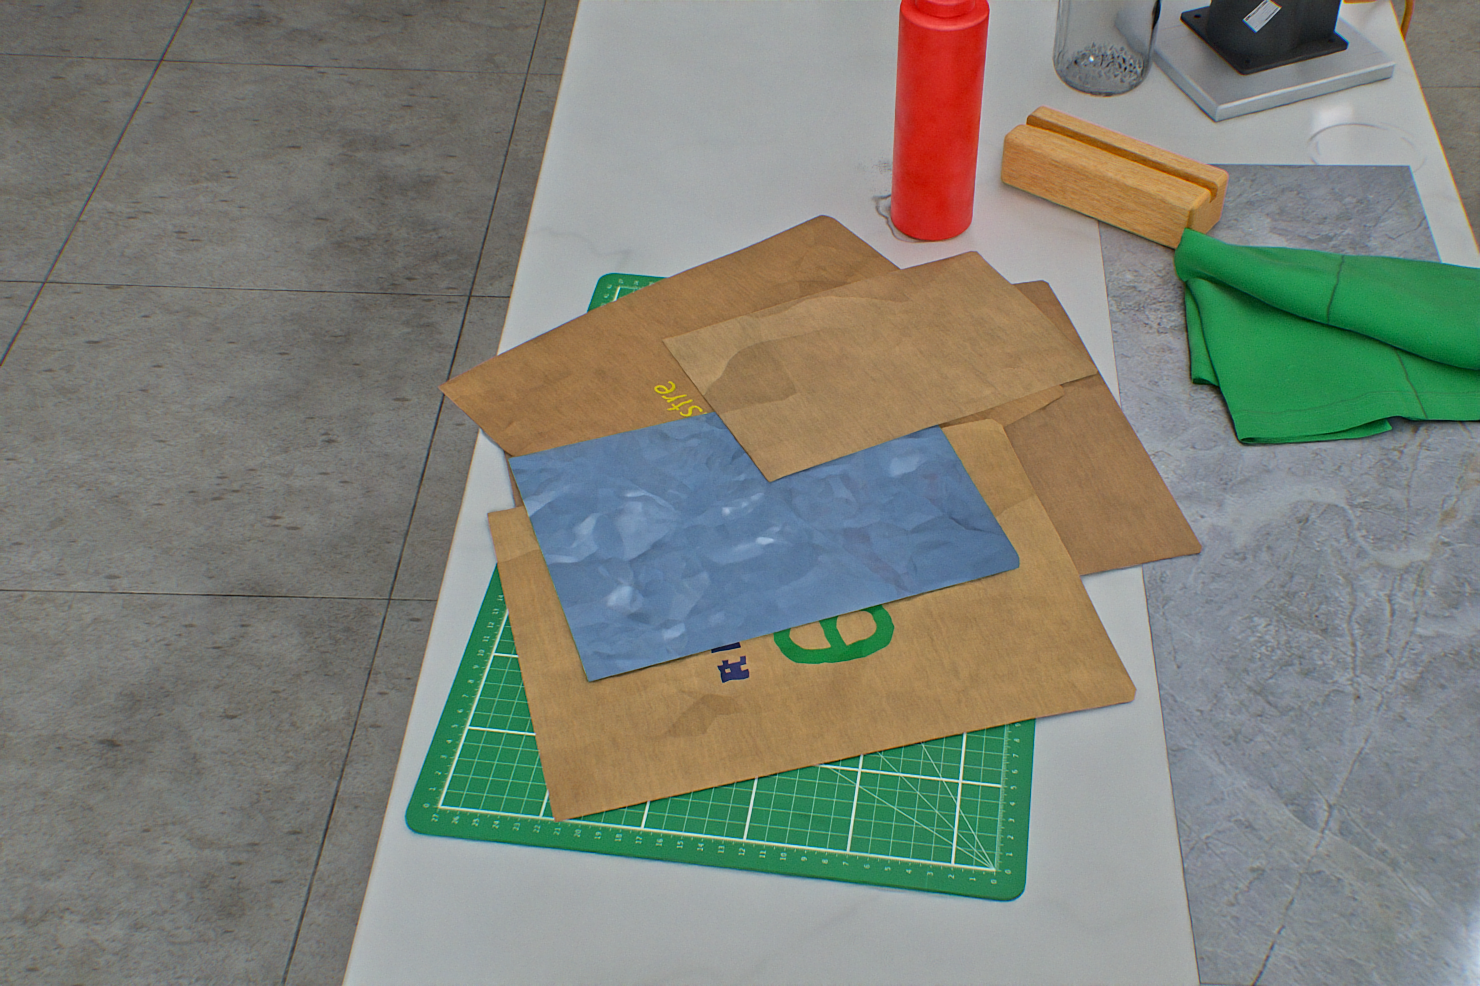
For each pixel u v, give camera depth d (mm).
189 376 2573
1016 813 915
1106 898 885
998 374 1148
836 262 1237
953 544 1042
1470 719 962
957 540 1045
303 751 2110
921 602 1013
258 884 1984
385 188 2896
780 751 939
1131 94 1387
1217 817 916
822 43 1438
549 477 1079
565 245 1252
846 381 1141
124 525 2366
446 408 2530
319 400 2540
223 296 2700
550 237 1258
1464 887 889
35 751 2111
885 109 1373
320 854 2012
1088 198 1261
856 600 1011
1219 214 1259
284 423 2506
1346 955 862
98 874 1994
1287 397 1132
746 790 924
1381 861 899
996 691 969
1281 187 1298
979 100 1197
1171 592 1023
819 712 958
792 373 1148
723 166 1320
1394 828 913
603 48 1431
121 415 2515
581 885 888
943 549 1040
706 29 1452
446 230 2820
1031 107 1375
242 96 3074
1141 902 883
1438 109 3058
